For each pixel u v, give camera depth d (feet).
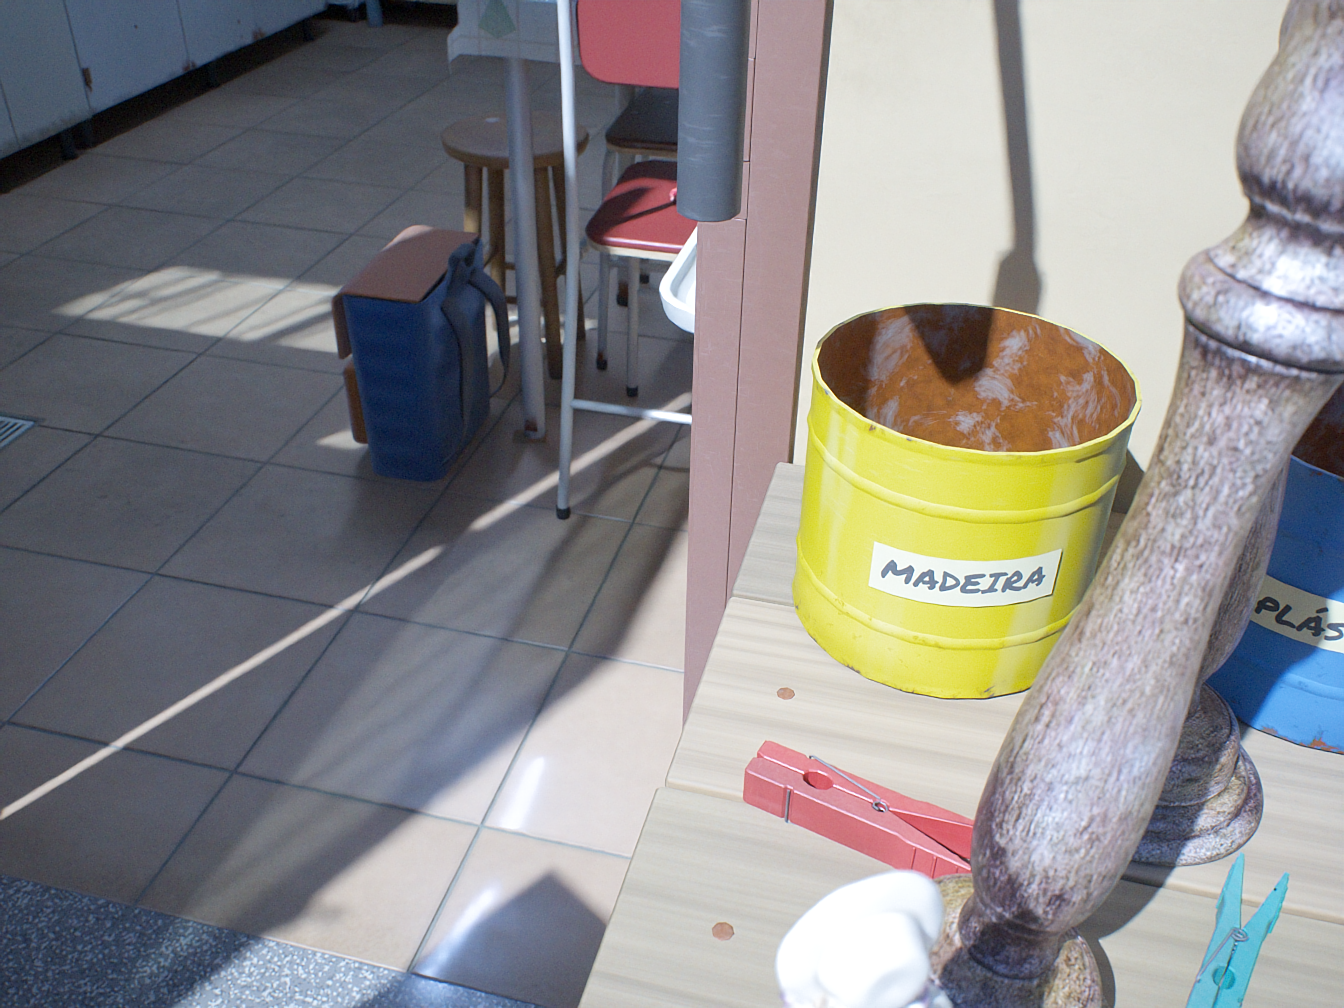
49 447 7.112
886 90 1.832
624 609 5.994
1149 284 1.887
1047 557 1.562
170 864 4.670
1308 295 0.788
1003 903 1.102
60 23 10.551
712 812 1.508
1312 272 0.789
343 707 5.392
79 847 4.731
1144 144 1.782
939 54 1.787
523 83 6.140
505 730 5.297
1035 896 1.074
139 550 6.313
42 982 4.243
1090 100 1.769
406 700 5.437
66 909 4.492
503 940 4.424
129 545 6.347
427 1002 4.210
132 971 4.286
